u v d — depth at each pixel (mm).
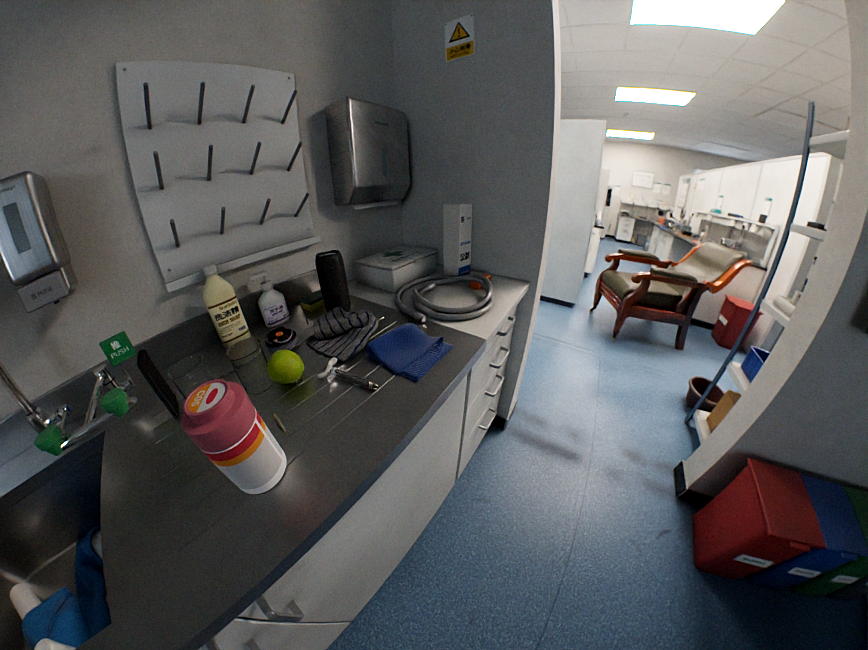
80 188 237
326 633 369
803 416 314
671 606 371
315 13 470
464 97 702
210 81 361
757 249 1410
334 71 609
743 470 450
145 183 339
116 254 334
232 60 382
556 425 1225
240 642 166
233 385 243
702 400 939
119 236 331
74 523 189
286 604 239
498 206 818
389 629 502
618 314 1749
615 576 540
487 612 536
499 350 851
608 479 895
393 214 1047
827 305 235
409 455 452
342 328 560
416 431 364
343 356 494
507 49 546
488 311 666
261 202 580
